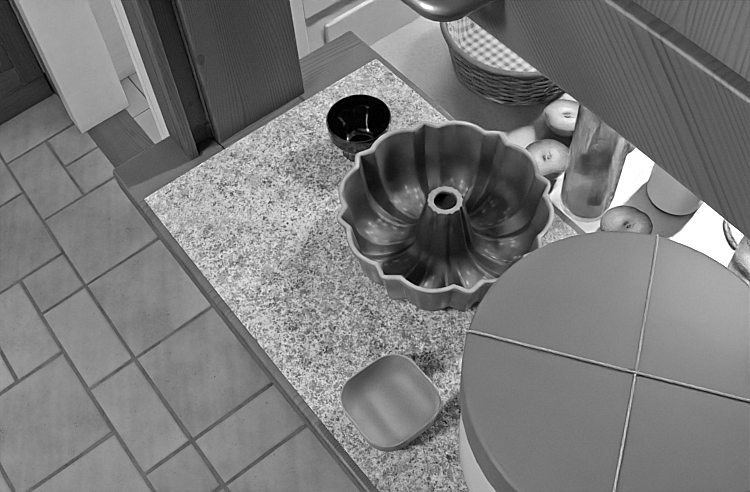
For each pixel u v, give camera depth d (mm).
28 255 2275
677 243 858
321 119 1222
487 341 807
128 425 1992
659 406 762
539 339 805
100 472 1930
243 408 2006
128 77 2635
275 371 1008
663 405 763
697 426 750
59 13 2173
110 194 2377
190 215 1139
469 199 1123
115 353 2100
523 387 779
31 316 2169
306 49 1528
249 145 1202
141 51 1065
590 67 393
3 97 2489
